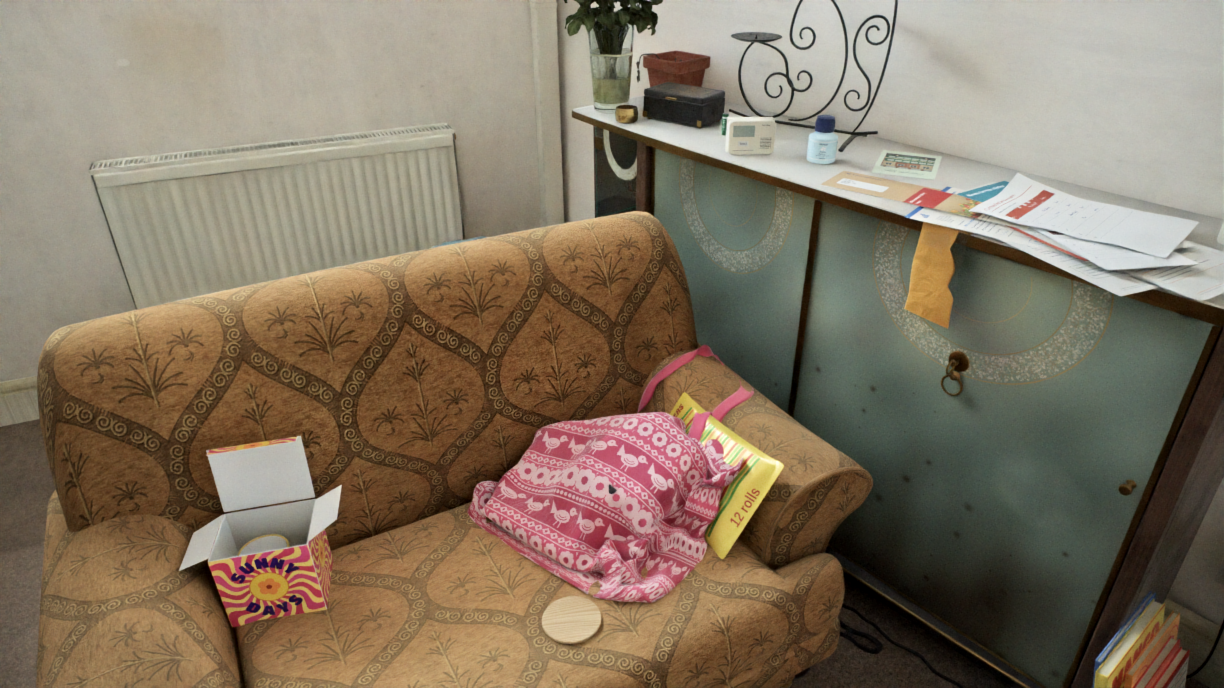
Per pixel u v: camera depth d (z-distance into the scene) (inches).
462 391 61.17
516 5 100.13
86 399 49.81
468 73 101.52
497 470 64.20
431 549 57.34
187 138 92.01
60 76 84.54
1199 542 62.64
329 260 99.85
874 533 68.82
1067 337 50.64
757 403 63.80
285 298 55.16
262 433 54.89
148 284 92.70
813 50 74.93
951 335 56.92
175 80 88.94
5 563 77.50
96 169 85.38
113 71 86.24
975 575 62.08
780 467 55.31
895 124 70.98
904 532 66.20
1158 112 55.48
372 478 59.24
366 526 60.19
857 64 67.29
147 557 49.41
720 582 54.29
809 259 64.33
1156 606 55.95
